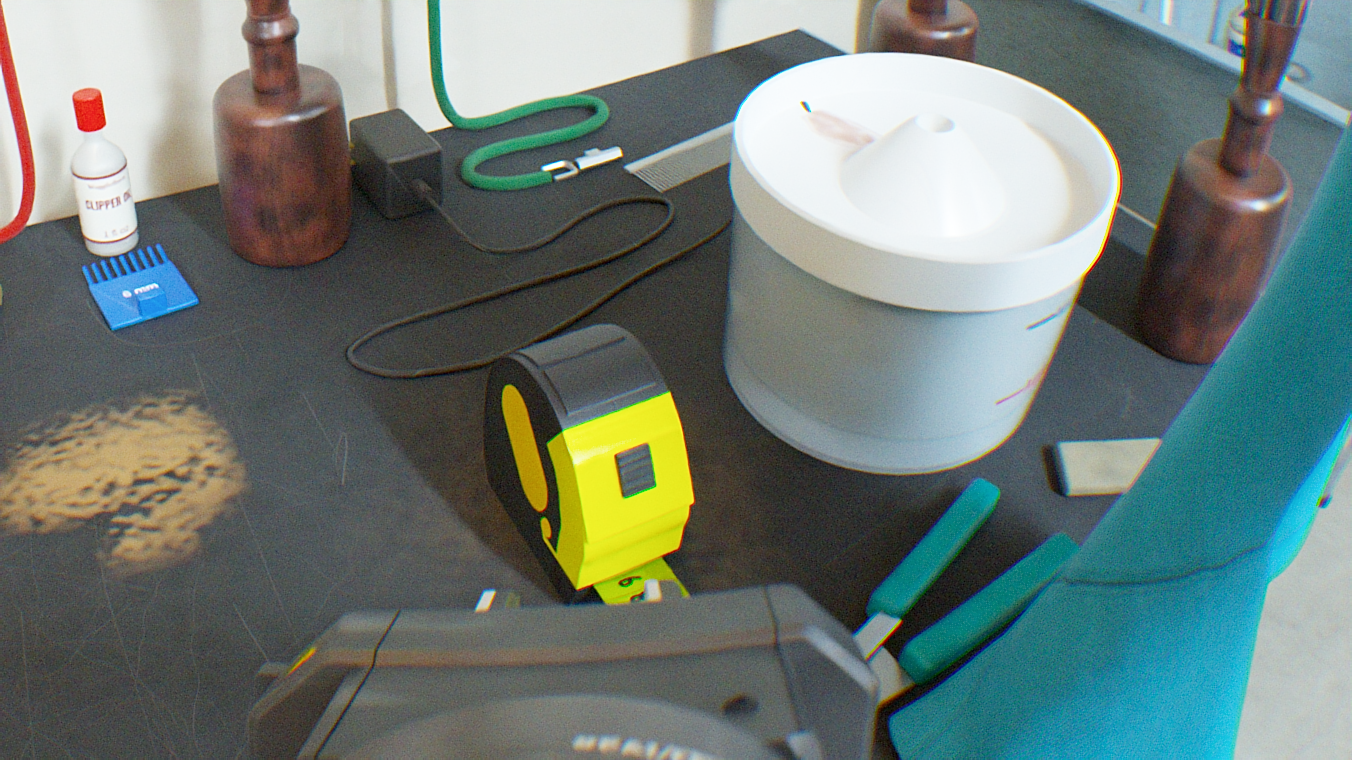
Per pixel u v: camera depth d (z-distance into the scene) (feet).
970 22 1.940
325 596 1.376
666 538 1.250
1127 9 2.000
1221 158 1.258
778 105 1.712
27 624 1.382
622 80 2.695
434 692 0.526
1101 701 0.668
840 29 3.035
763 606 0.538
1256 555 0.577
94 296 2.125
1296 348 0.556
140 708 1.228
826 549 1.244
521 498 1.404
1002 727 0.768
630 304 1.870
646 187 2.221
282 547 1.476
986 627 0.979
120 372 1.913
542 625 0.587
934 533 1.150
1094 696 0.677
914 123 1.431
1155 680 0.630
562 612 0.603
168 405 1.814
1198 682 0.603
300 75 2.168
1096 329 1.451
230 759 1.138
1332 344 0.517
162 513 1.569
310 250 2.135
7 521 1.584
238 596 1.398
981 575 1.100
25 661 1.318
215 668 1.280
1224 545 0.601
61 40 2.456
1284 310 0.578
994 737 0.771
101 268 2.237
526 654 0.551
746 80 2.585
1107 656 0.680
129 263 2.243
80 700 1.248
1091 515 1.107
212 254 2.238
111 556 1.497
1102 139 1.311
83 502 1.608
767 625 0.508
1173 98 1.875
